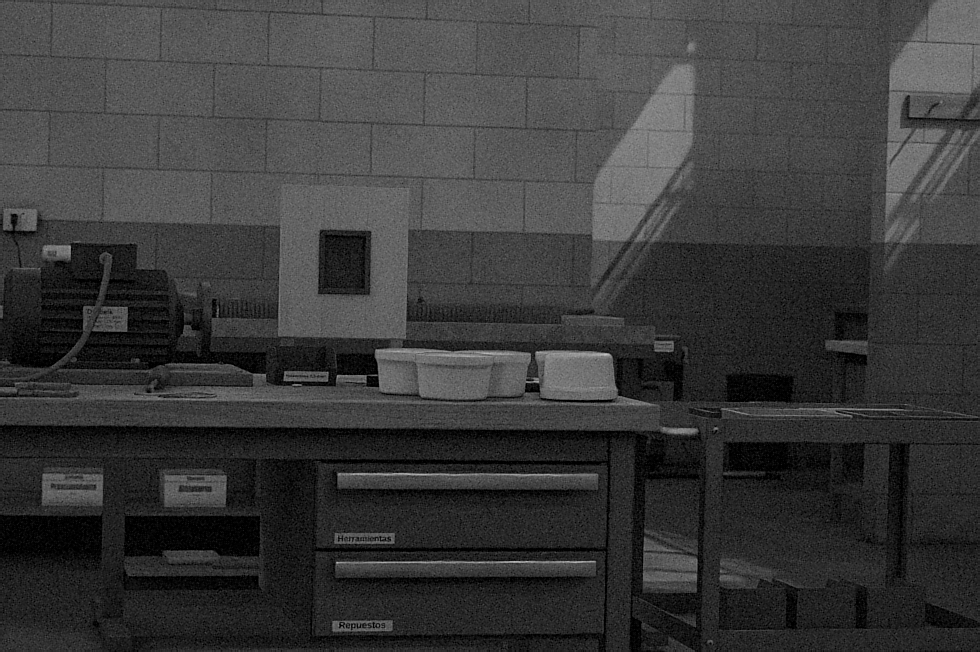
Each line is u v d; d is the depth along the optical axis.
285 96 9.223
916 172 9.781
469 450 3.681
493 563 3.641
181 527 9.195
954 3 9.790
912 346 9.803
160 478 8.895
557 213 9.467
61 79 9.041
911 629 4.118
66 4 9.035
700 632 4.037
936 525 9.852
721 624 4.297
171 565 6.906
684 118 13.258
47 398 3.496
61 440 3.549
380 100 9.302
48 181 9.044
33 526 9.076
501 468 3.674
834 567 9.021
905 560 4.558
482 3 9.374
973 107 9.804
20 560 8.641
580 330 6.753
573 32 9.456
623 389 7.181
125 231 9.111
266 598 7.858
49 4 9.022
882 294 9.773
